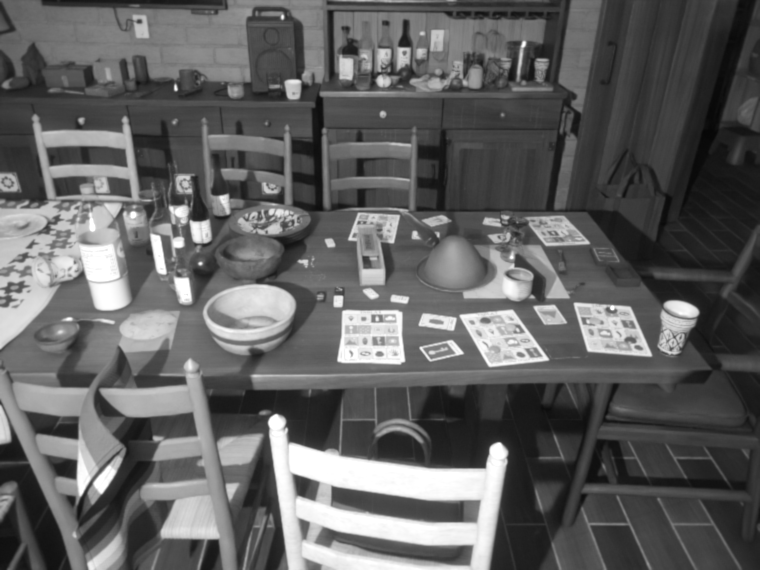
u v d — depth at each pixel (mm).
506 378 1505
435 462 2263
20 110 3324
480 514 1080
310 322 1655
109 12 3526
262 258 1838
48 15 3529
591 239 2123
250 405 2518
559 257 2004
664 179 3956
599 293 1808
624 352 1554
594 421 1832
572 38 3645
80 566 1508
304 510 1155
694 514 2085
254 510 1723
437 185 3553
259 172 2672
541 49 3652
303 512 1158
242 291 1648
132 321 1644
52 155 3439
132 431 1287
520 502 2113
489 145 3451
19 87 3411
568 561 1921
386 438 2365
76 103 3293
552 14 3463
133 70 3678
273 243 1824
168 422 1774
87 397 1168
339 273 1892
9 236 2039
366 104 3323
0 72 3430
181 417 1789
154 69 3677
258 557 1917
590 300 1773
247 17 3375
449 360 1518
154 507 1415
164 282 1830
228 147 2661
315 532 1458
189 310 1699
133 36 3589
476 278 1827
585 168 3727
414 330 1629
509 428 2423
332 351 1543
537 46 3438
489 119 3376
